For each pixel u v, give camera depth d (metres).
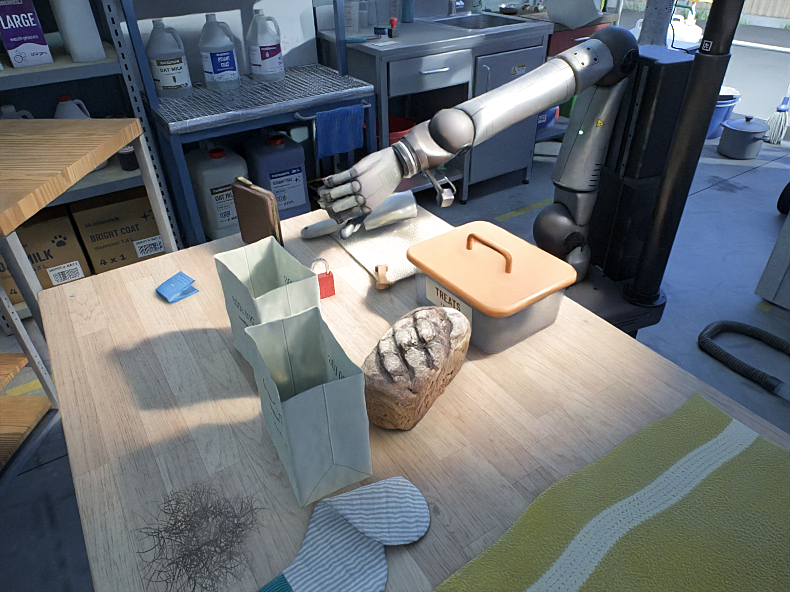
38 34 1.896
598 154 1.048
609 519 0.538
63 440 1.745
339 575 0.497
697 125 0.921
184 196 2.193
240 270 0.716
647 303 1.117
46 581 1.372
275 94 2.339
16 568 1.402
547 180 3.325
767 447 0.603
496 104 0.886
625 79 0.976
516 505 0.557
